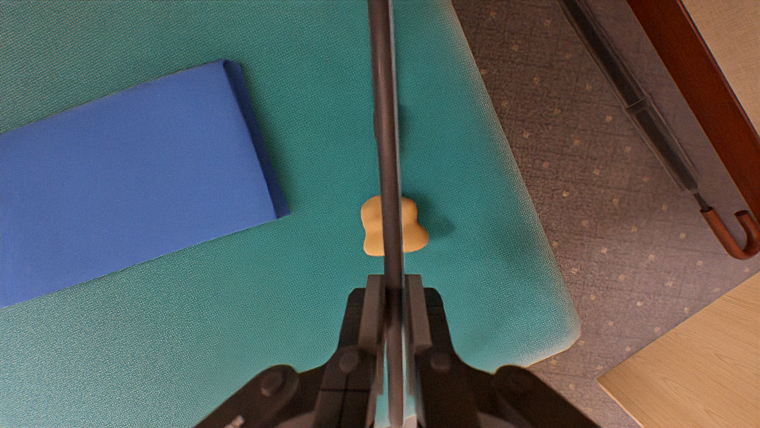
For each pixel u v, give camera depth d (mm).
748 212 650
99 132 161
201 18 171
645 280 688
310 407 70
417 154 182
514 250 191
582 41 602
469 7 608
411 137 181
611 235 673
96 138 162
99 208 167
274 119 179
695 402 564
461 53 178
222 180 166
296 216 186
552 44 619
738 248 641
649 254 680
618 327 702
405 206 171
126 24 171
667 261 683
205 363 198
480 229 189
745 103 554
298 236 188
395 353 114
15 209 166
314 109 178
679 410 570
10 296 174
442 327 93
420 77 176
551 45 620
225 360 198
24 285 172
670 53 603
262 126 179
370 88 177
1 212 166
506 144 188
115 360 197
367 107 178
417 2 171
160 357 197
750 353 573
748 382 541
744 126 574
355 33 173
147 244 170
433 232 189
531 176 654
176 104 160
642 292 692
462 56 178
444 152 182
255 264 190
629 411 620
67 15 170
